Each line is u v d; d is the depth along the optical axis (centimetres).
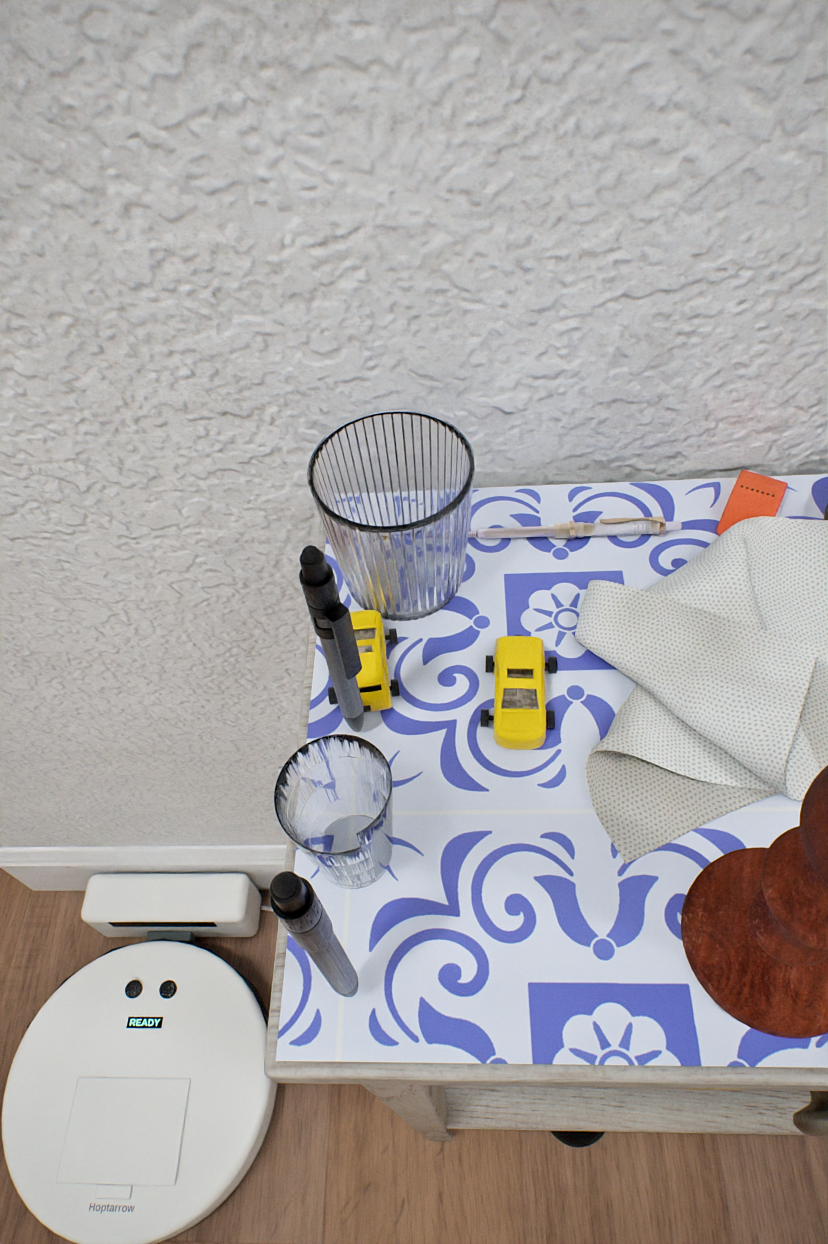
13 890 122.6
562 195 38.3
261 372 46.8
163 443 51.3
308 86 34.7
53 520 57.4
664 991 35.0
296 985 36.2
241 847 109.0
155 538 58.7
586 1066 33.7
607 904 37.1
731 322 43.5
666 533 48.8
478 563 48.6
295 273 41.7
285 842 107.9
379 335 44.6
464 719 42.9
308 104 35.3
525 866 38.4
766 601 45.3
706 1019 34.2
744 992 33.7
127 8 32.5
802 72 33.9
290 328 44.4
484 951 36.4
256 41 33.4
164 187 38.3
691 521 49.1
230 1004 104.0
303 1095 104.7
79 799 97.6
